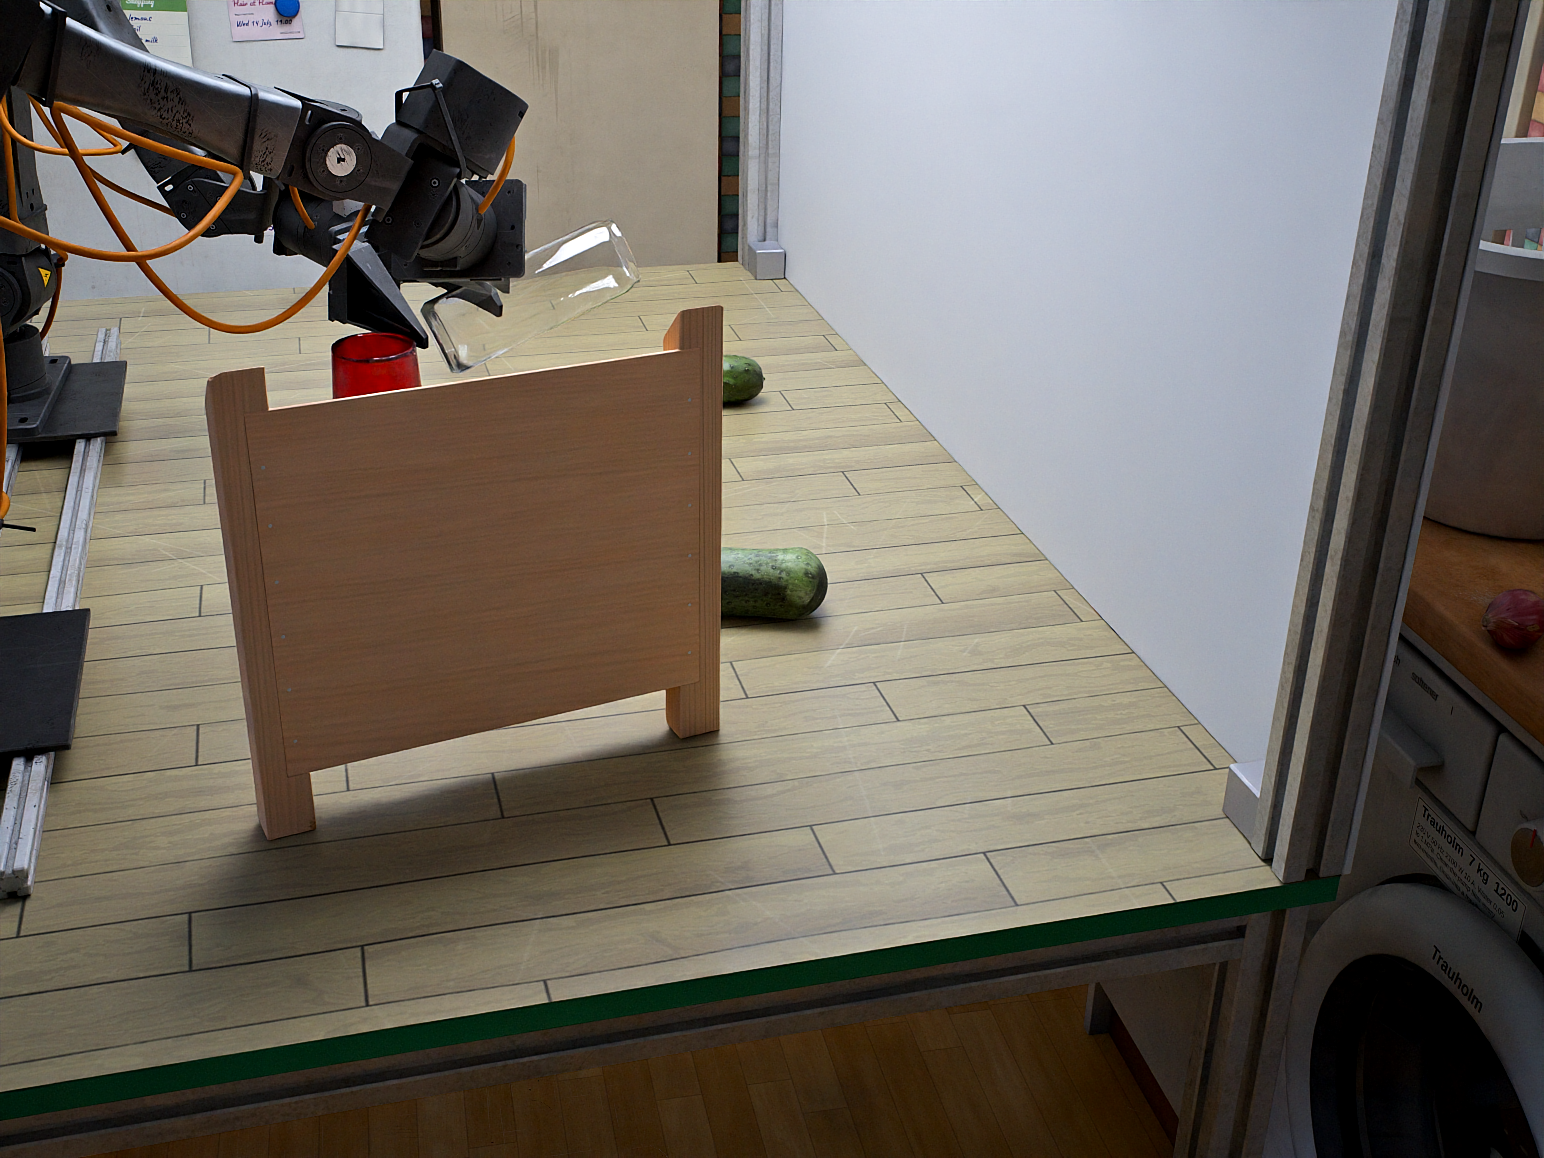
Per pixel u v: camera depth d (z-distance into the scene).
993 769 1.165
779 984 0.988
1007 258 1.468
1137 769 1.168
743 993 0.983
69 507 1.454
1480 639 1.277
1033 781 1.153
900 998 1.030
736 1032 1.008
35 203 1.568
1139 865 1.072
